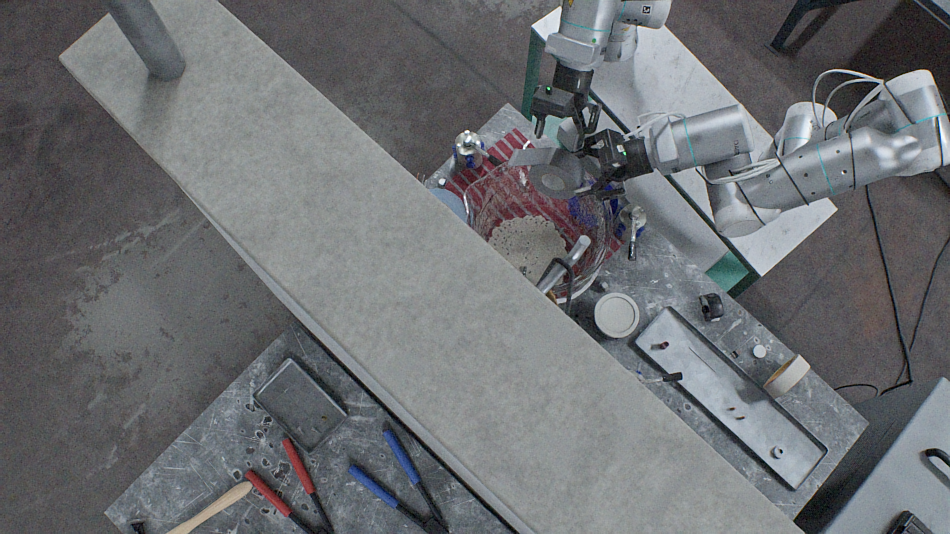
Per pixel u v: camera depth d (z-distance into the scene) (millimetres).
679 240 2785
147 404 2887
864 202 3090
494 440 793
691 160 1638
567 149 2974
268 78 887
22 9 3298
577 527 772
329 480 1951
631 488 781
